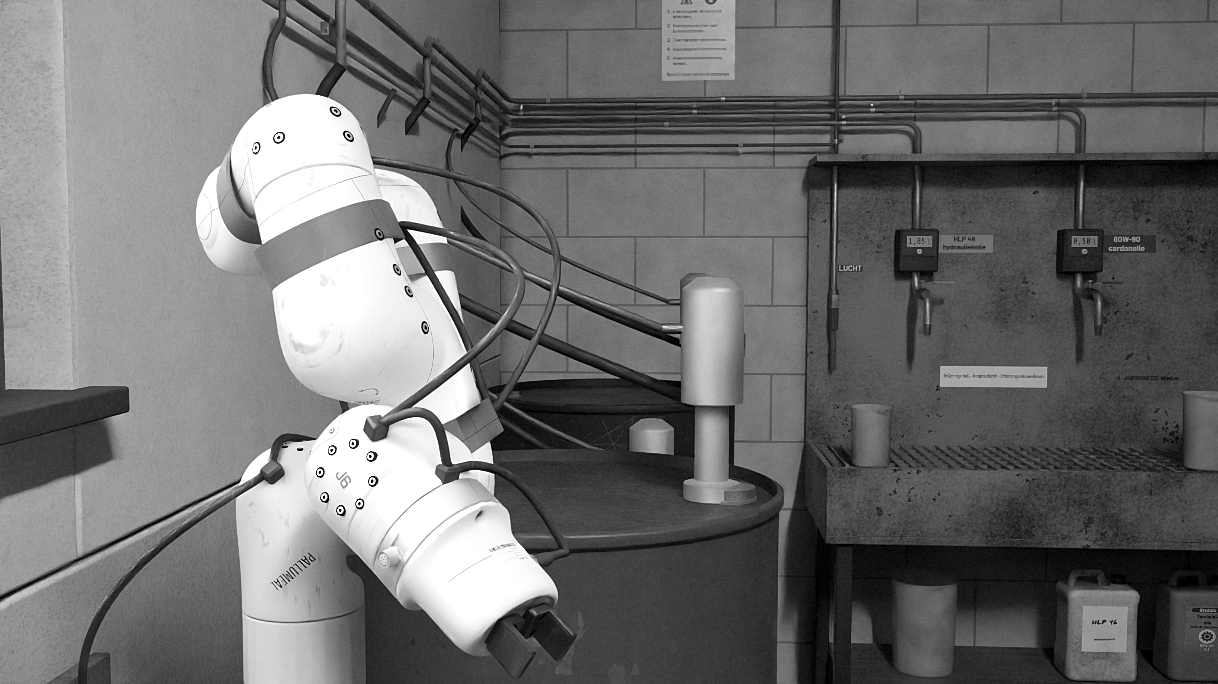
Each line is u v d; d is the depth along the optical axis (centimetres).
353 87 188.6
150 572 116.8
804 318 339.8
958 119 332.9
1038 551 339.3
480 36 308.8
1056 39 329.6
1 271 101.1
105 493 107.5
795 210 337.9
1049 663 322.5
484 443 72.3
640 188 340.7
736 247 339.8
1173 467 301.7
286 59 156.3
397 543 62.5
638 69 338.5
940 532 290.3
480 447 71.8
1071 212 330.0
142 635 115.1
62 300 100.9
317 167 70.6
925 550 341.7
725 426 148.9
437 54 254.0
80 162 102.6
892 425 337.5
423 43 240.0
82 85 102.9
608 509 144.3
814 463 317.9
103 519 107.2
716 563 130.8
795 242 338.5
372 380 68.6
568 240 343.2
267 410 149.9
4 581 91.4
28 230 100.8
